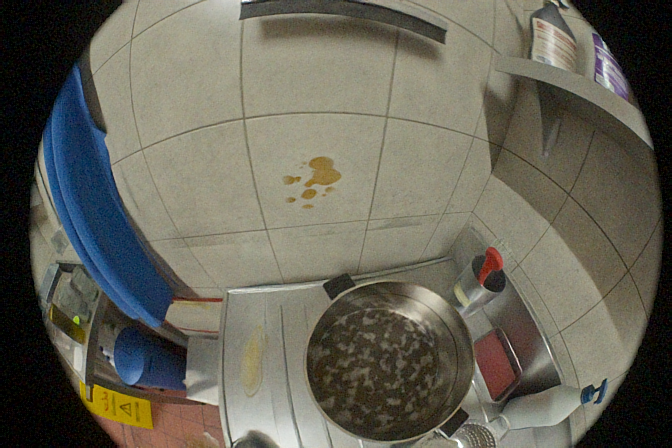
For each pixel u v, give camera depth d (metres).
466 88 0.205
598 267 0.087
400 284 0.282
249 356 0.253
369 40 0.149
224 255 0.338
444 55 0.166
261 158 0.233
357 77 0.185
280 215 0.307
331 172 0.275
